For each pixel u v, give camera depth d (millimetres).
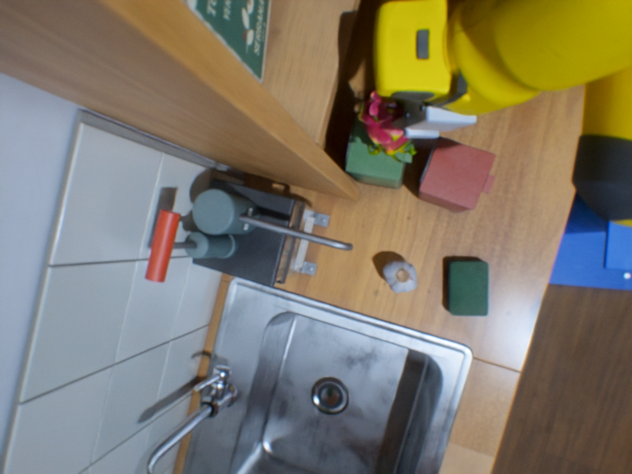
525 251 759
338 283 830
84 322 512
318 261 838
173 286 698
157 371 721
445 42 311
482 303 745
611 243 833
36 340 446
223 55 207
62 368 495
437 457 787
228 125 307
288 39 426
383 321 809
